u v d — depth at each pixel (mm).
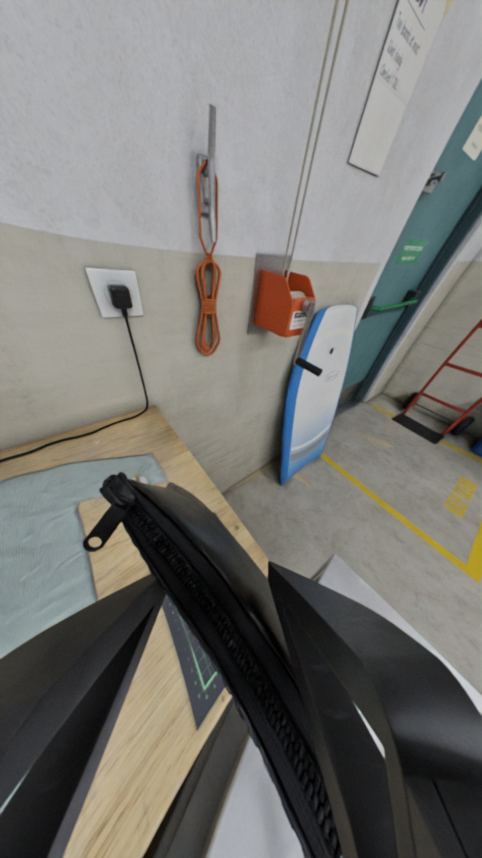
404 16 561
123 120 368
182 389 703
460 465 1785
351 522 1305
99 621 69
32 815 63
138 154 389
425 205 1170
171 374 647
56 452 500
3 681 53
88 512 409
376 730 51
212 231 471
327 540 1210
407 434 2012
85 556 359
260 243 598
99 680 78
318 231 700
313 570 1095
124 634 75
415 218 1179
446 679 53
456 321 1939
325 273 825
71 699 56
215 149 445
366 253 916
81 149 356
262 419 1146
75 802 65
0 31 304
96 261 418
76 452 505
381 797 65
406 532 1305
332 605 75
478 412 2024
